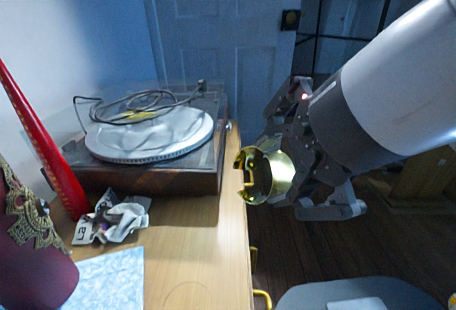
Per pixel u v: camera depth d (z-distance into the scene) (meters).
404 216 1.197
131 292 0.292
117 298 0.286
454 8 0.088
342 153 0.142
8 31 0.409
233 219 0.402
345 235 1.098
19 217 0.215
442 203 1.248
